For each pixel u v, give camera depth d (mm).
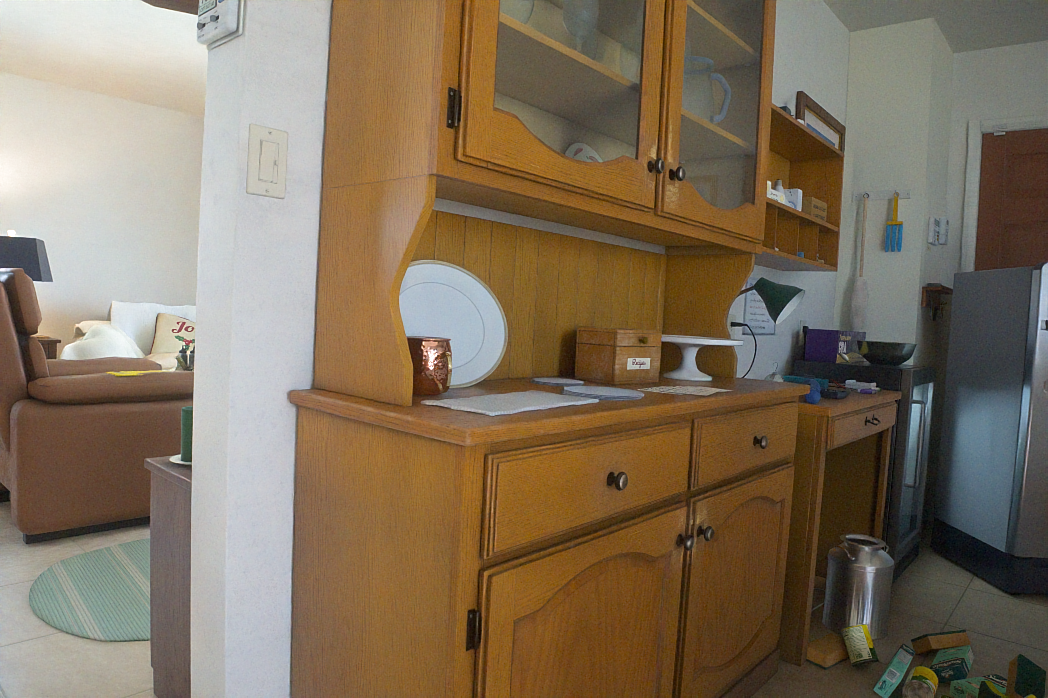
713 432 1462
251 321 1148
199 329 1200
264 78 1130
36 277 4291
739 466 1578
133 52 4142
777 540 1820
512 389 1393
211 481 1172
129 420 2713
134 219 5309
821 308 3265
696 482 1430
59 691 1610
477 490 963
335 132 1191
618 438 1195
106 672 1716
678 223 1567
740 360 2609
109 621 1982
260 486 1180
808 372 2834
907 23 3167
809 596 1968
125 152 5217
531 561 1038
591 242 1808
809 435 1957
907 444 2604
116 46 4042
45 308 4888
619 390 1407
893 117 3217
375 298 1115
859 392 2387
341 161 1179
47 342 4345
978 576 2763
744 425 1581
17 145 4670
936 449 3558
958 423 2944
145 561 2461
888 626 2261
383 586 1058
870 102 3284
